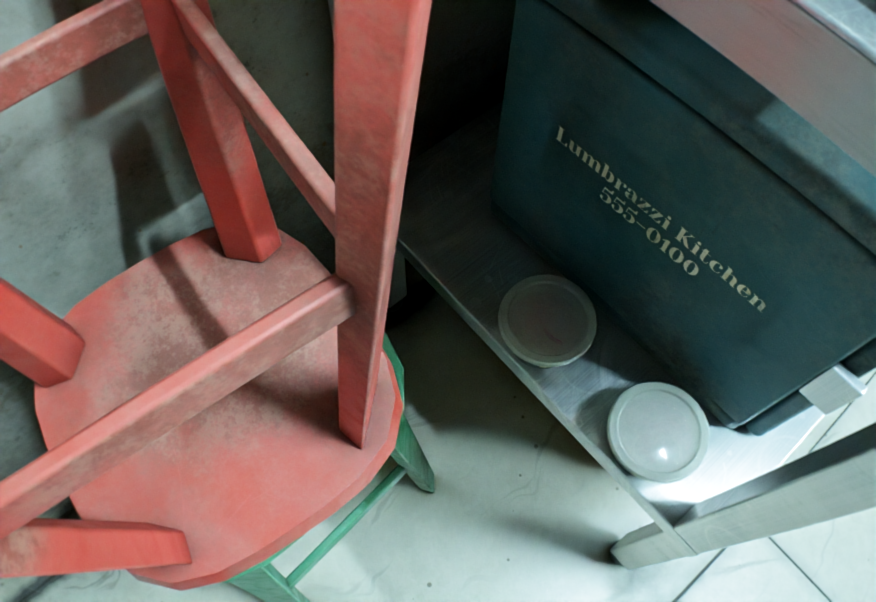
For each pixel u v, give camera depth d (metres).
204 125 0.441
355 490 0.515
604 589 0.926
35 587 0.907
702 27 0.245
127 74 0.512
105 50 0.371
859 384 0.519
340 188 0.224
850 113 0.217
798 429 0.718
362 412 0.427
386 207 0.218
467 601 0.918
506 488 0.984
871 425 0.392
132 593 0.910
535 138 0.647
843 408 1.039
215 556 0.478
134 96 0.532
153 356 0.542
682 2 0.245
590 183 0.625
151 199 0.633
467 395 1.042
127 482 0.499
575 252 0.727
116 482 0.499
